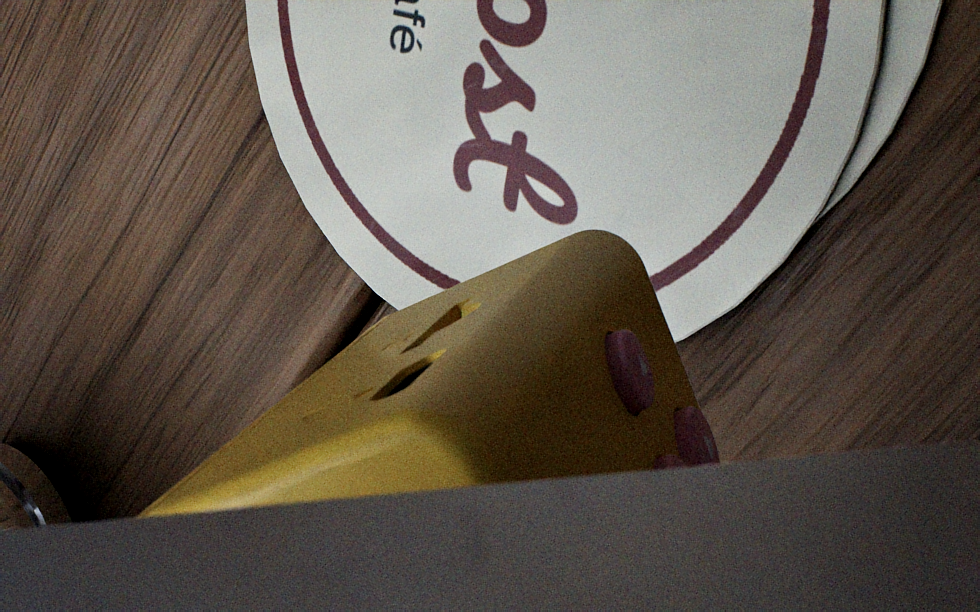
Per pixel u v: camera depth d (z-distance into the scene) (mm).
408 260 211
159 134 241
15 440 286
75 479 277
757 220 175
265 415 97
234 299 239
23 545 54
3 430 287
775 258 174
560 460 80
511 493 52
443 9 196
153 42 237
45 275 268
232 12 224
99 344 263
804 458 50
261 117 226
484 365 79
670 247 184
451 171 202
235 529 53
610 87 183
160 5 234
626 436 91
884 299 169
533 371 81
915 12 156
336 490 76
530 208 196
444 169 203
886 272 168
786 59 167
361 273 217
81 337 266
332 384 95
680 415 102
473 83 196
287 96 218
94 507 275
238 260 237
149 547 52
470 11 194
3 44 260
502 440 74
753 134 172
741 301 179
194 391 250
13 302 276
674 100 178
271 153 227
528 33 189
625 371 92
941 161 160
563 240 107
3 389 284
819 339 176
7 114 264
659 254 185
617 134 184
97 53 246
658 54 178
